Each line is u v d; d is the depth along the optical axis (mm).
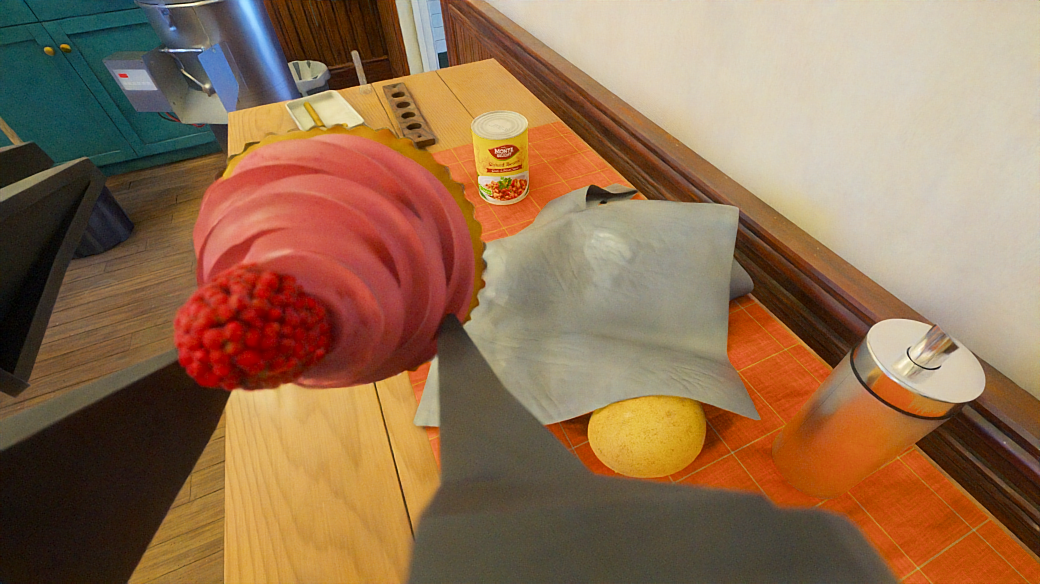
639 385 366
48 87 2030
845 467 319
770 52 487
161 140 2340
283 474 390
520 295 493
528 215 621
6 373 140
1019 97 323
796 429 348
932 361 257
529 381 420
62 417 66
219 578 1106
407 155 101
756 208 553
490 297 499
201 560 1134
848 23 409
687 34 585
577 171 690
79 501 68
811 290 498
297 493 379
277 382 68
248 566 343
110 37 2004
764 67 500
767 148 530
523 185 632
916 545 336
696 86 600
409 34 2340
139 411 78
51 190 161
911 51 372
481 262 112
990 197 356
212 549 1151
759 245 547
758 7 483
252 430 419
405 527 358
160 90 1747
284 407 434
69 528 67
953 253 391
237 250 76
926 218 401
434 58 2468
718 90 568
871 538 340
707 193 597
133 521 77
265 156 87
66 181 166
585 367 418
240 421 426
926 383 254
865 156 432
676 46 610
